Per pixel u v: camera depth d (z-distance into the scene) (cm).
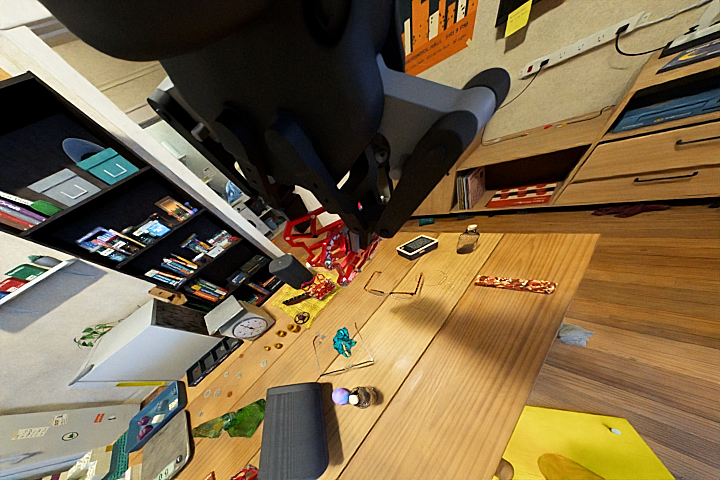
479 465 22.2
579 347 70.1
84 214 98.8
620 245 87.1
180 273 132.7
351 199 7.9
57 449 107.8
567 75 87.6
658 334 63.9
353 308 48.2
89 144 83.5
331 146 5.4
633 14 69.8
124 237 107.5
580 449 54.8
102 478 44.4
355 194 7.9
